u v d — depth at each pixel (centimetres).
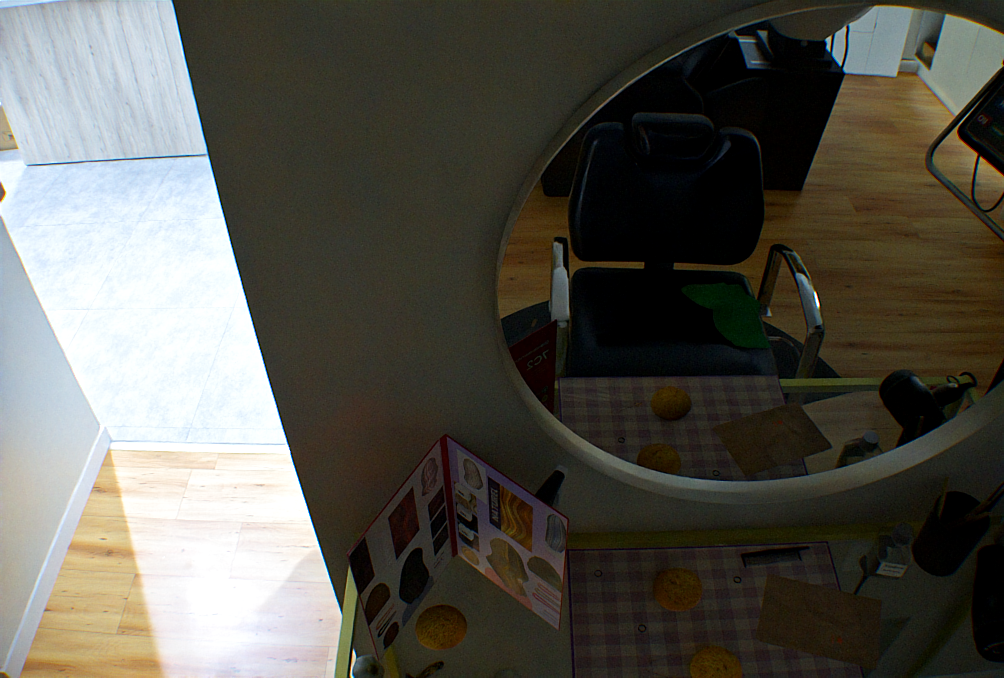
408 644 167.4
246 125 87.4
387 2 78.2
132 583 215.8
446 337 108.5
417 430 121.0
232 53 81.6
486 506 115.3
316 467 127.2
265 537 228.0
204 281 314.9
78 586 214.4
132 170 381.2
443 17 79.3
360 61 82.5
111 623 206.3
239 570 219.8
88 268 323.3
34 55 348.3
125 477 243.5
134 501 236.8
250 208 94.8
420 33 80.5
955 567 123.7
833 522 137.5
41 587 207.8
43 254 331.8
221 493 239.4
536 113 86.6
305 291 103.3
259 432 257.3
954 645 173.2
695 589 122.7
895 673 182.1
